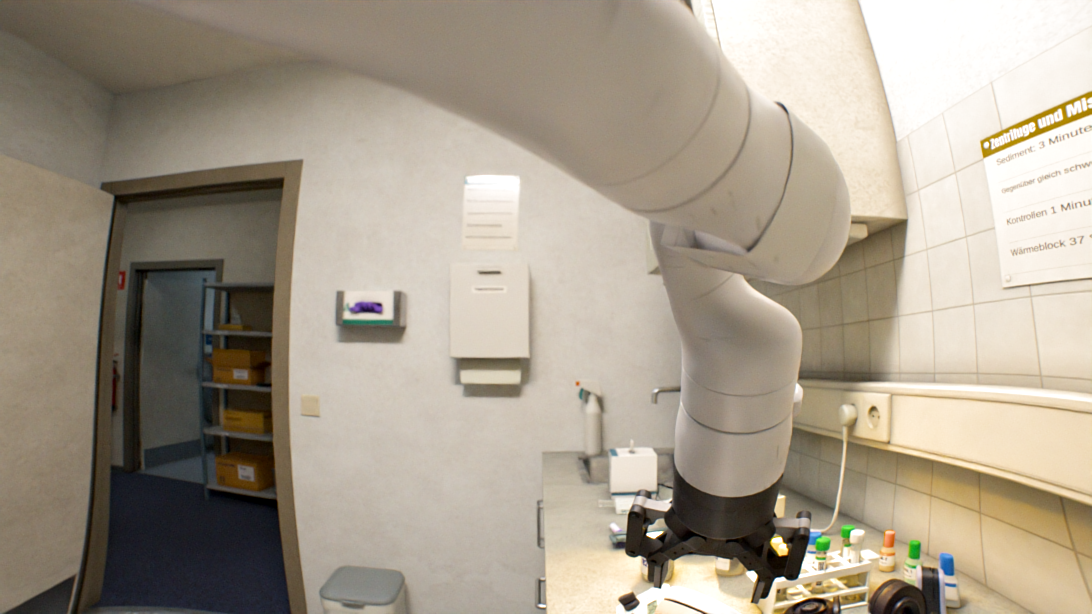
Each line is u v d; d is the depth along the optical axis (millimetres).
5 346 1513
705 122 150
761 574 346
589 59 124
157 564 2221
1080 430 408
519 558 1858
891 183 766
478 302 1864
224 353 3669
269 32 106
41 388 1626
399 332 1969
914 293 747
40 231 1623
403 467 1899
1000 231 541
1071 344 454
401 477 1893
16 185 1544
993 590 535
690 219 192
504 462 1910
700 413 288
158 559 2278
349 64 119
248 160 2055
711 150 160
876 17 776
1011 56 516
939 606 476
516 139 148
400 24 112
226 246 4169
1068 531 461
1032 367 495
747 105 167
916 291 741
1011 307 527
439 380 1947
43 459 1630
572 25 119
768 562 355
